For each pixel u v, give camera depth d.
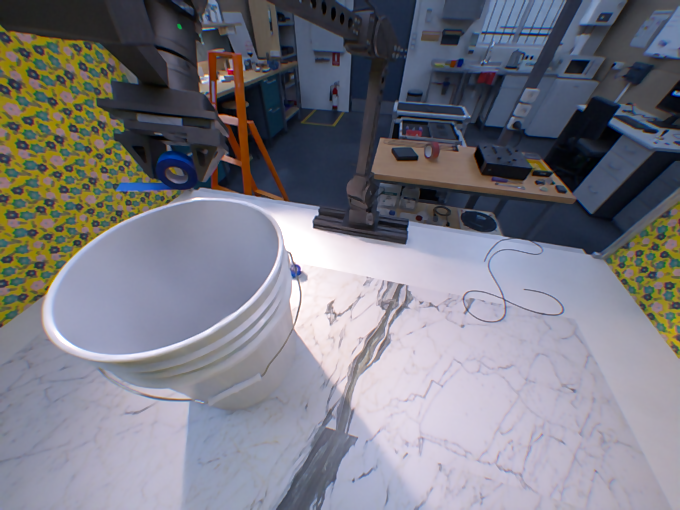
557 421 0.511
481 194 1.477
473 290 0.750
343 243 0.897
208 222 0.474
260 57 4.026
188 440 0.477
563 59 3.560
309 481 0.438
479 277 0.792
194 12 0.228
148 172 0.264
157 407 0.515
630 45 3.100
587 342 0.639
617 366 0.596
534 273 0.809
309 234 0.930
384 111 4.885
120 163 0.846
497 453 0.472
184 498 0.420
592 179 2.535
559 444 0.483
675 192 0.673
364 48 0.480
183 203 0.435
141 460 0.454
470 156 1.716
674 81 2.526
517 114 1.619
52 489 0.425
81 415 0.503
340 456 0.464
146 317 0.450
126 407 0.514
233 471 0.446
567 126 3.057
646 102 2.774
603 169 2.432
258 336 0.346
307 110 5.060
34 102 0.622
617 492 0.436
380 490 0.432
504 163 1.437
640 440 0.491
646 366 0.597
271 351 0.418
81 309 0.323
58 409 0.509
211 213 0.462
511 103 3.959
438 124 2.263
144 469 0.446
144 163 0.261
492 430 0.498
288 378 0.561
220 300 0.624
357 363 0.588
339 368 0.579
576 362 0.600
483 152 1.553
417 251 0.874
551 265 0.837
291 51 4.376
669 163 2.035
